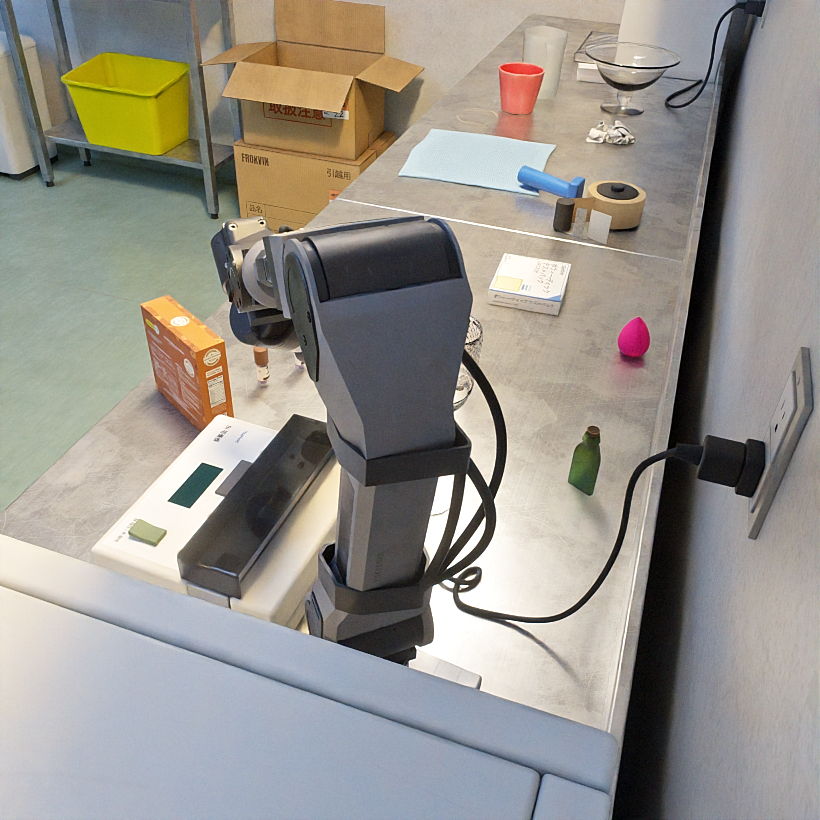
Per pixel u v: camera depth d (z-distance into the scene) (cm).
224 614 27.3
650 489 84.1
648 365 112.7
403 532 48.2
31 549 29.3
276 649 26.3
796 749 37.1
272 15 316.8
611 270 134.3
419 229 41.0
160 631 26.8
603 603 79.7
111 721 24.1
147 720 24.2
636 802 83.8
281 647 26.4
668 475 141.9
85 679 25.2
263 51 305.5
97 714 24.3
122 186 359.3
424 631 58.6
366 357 39.4
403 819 22.2
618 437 100.0
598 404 105.2
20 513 86.3
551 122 191.6
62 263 302.4
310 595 58.2
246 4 317.7
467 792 22.8
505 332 118.1
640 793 82.5
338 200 152.3
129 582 28.2
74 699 24.6
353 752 23.6
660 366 112.6
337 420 41.8
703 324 145.9
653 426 102.0
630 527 88.0
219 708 24.6
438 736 24.4
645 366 112.5
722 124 262.6
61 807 22.1
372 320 38.9
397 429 41.3
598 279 131.7
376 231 40.6
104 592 27.9
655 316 123.2
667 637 91.1
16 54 321.6
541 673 73.2
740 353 88.1
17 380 244.7
